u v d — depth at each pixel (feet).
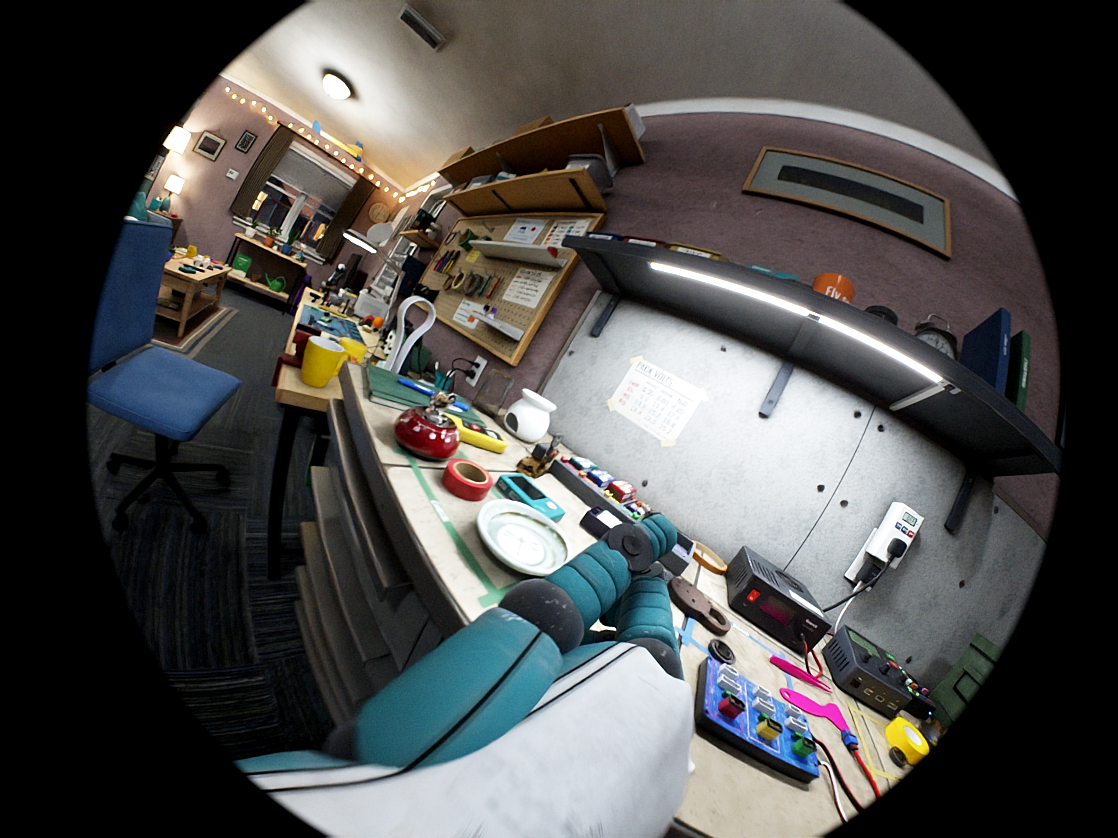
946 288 0.993
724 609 0.996
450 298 4.041
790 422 1.567
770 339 1.661
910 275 1.179
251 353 4.632
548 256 2.708
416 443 0.878
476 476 0.995
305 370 1.550
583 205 2.869
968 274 0.850
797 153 1.701
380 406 1.086
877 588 1.025
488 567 0.635
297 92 3.350
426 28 1.925
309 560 1.097
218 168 3.481
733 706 0.395
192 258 2.977
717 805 0.191
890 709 0.391
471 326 3.509
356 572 0.895
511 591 0.186
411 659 0.627
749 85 1.775
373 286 7.016
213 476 1.984
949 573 0.741
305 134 5.430
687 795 0.217
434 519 0.685
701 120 2.412
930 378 0.760
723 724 0.367
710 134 2.309
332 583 0.799
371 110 4.503
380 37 1.999
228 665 0.777
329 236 8.515
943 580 0.755
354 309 4.422
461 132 4.977
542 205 3.271
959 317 0.931
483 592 0.549
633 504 1.455
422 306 4.537
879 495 1.165
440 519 0.698
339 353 1.693
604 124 2.356
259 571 1.714
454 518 0.741
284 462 1.626
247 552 1.751
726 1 0.865
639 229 2.541
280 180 5.860
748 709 0.421
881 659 0.612
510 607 0.169
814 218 1.641
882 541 1.011
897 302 1.244
